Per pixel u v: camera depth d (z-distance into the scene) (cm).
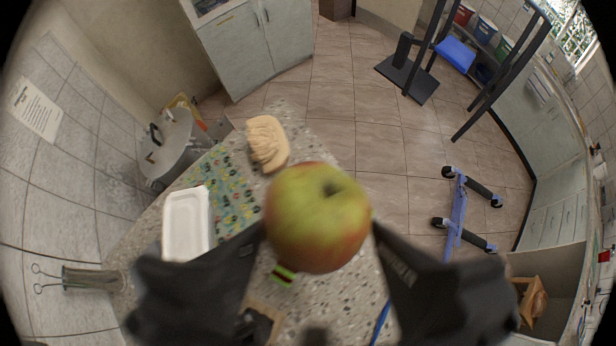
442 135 132.2
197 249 27.3
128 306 28.5
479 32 102.1
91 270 21.2
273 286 29.5
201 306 5.8
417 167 125.9
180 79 131.9
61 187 24.5
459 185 107.4
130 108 91.4
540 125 75.4
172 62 114.6
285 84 160.0
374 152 132.4
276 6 101.3
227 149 38.5
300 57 155.9
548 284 45.8
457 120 135.6
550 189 70.3
